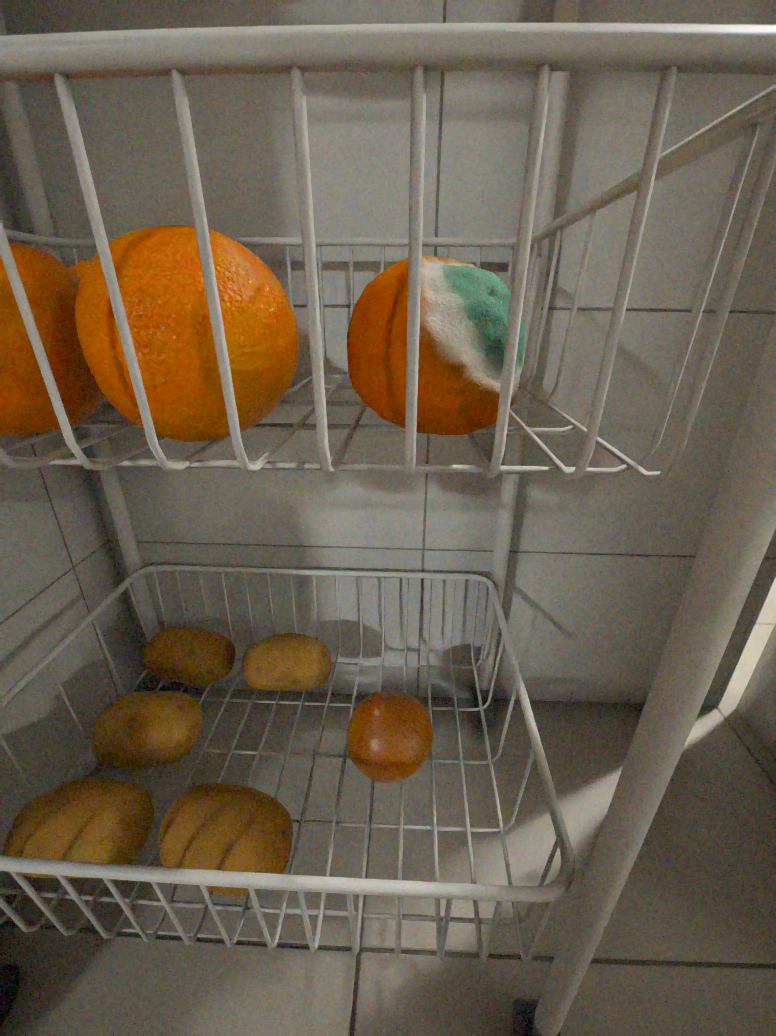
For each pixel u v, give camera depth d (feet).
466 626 1.805
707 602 0.445
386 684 1.956
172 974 1.134
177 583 1.633
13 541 1.287
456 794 1.579
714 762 1.693
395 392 0.499
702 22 1.029
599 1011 1.078
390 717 1.161
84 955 1.163
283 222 1.239
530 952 0.823
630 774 0.574
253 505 1.614
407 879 1.338
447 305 0.462
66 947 1.177
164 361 0.451
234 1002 1.088
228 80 1.111
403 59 0.289
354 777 1.636
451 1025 1.056
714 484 1.511
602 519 1.582
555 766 1.679
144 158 1.187
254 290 0.475
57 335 0.518
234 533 1.666
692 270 1.248
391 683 1.953
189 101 1.132
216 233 0.481
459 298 0.465
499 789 1.597
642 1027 1.051
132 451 0.531
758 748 1.747
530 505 1.571
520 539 1.629
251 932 1.218
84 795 0.998
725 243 1.217
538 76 0.295
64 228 1.264
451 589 1.733
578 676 1.894
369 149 1.162
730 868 1.363
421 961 1.165
